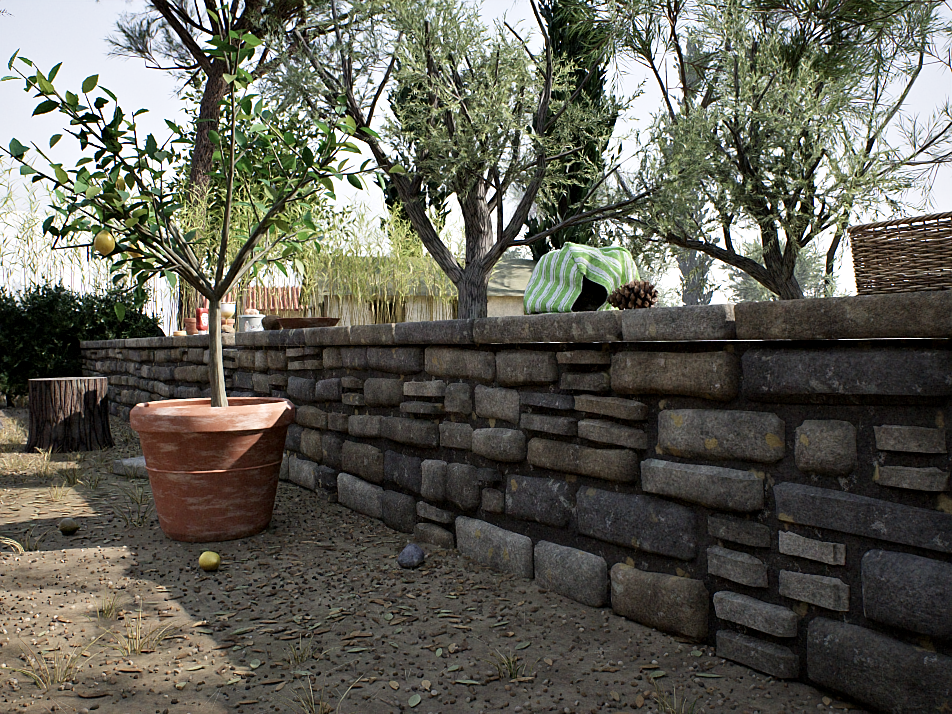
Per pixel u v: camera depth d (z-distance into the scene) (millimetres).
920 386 1315
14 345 9195
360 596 2098
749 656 1602
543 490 2174
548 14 27520
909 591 1331
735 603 1631
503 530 2350
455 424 2558
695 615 1724
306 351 3534
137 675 1610
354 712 1382
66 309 9290
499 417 2349
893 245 1411
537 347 2210
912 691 1331
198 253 16892
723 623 1696
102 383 5294
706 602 1724
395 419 2862
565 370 2112
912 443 1341
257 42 2366
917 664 1322
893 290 1425
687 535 1755
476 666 1643
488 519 2428
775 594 1587
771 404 1586
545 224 28044
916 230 1371
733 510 1645
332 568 2368
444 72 8096
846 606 1457
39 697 1524
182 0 19579
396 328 2787
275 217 2880
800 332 1475
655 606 1816
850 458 1444
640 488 1891
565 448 2079
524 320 2171
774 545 1587
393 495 2892
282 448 2878
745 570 1617
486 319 2330
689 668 1609
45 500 3481
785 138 10759
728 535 1646
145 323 9789
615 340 1900
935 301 1270
